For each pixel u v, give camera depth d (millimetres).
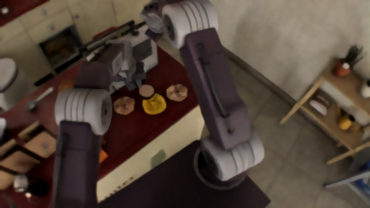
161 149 1063
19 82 1345
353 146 1416
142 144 831
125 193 475
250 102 2063
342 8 1156
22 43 1551
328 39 1376
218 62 376
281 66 1897
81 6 1766
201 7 359
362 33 1143
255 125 1927
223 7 1984
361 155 1476
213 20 367
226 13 2007
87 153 321
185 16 348
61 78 983
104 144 817
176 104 942
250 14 1799
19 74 1348
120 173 885
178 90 963
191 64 384
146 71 1035
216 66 375
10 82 1252
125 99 910
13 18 1331
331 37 1347
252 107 2033
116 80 701
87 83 373
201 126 1326
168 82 1006
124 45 541
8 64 1296
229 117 377
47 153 746
